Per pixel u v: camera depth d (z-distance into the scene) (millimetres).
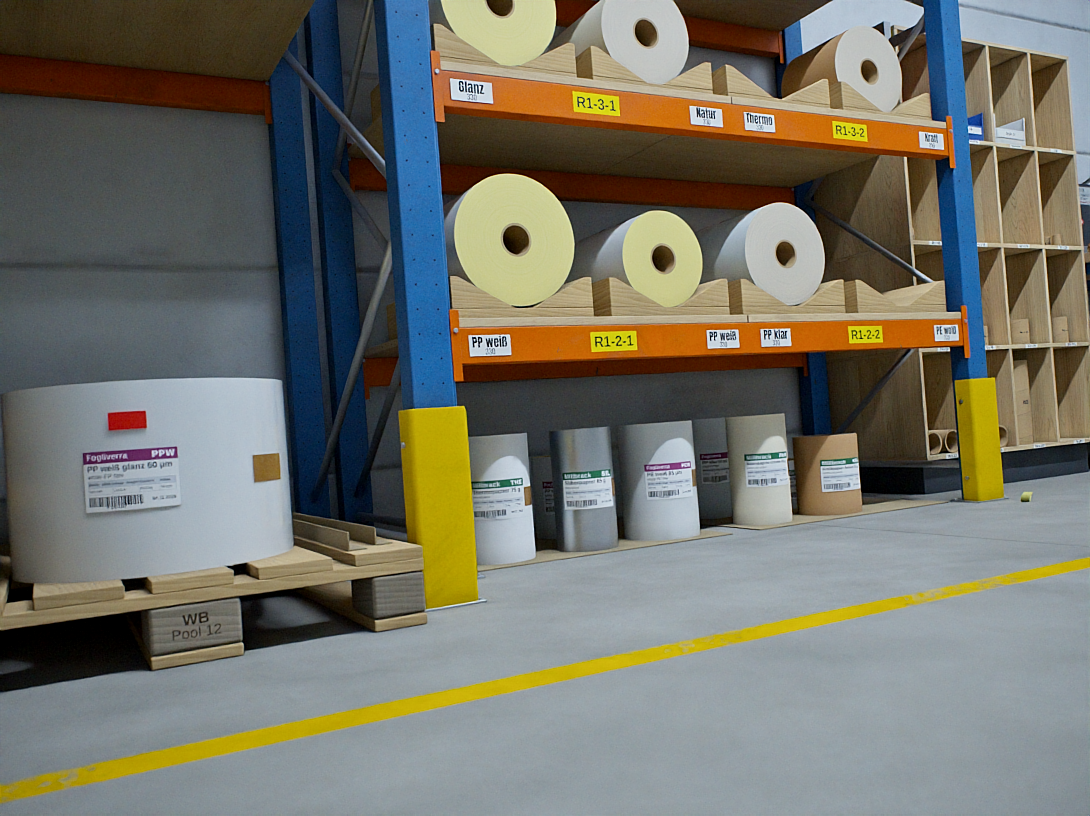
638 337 2517
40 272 2582
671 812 839
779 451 2889
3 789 1026
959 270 3120
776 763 937
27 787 1027
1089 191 4166
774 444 2881
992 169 3678
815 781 885
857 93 2996
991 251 3702
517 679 1319
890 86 3161
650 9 2672
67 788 1014
